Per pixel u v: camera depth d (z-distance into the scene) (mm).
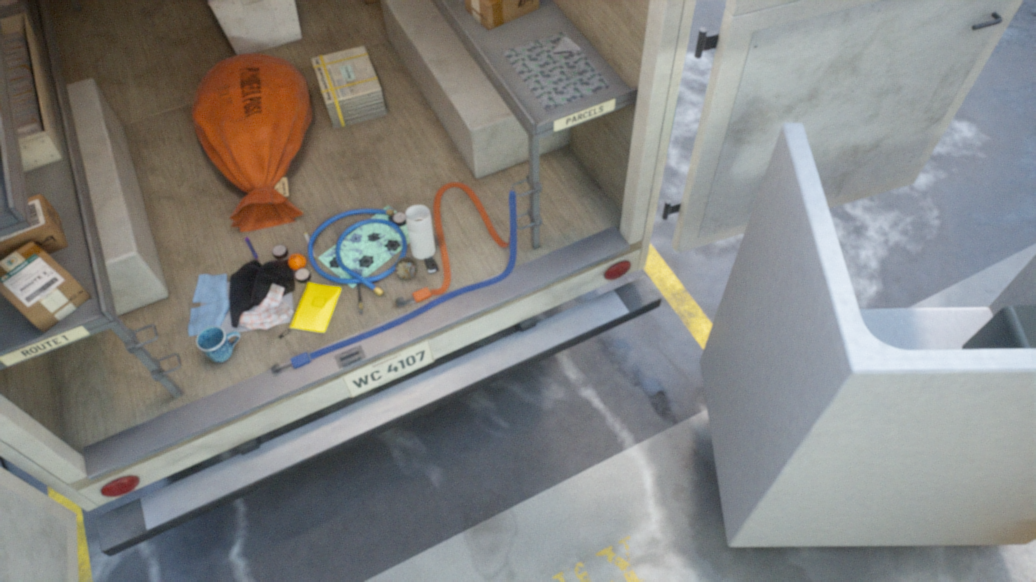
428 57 2775
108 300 1925
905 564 2504
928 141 2487
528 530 2596
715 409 2612
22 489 1835
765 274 2019
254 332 2400
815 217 1690
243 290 2476
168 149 2882
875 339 1506
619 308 2680
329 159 2833
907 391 1531
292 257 2506
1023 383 1502
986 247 3250
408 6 2957
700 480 2684
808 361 1705
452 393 2508
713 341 2631
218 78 2757
